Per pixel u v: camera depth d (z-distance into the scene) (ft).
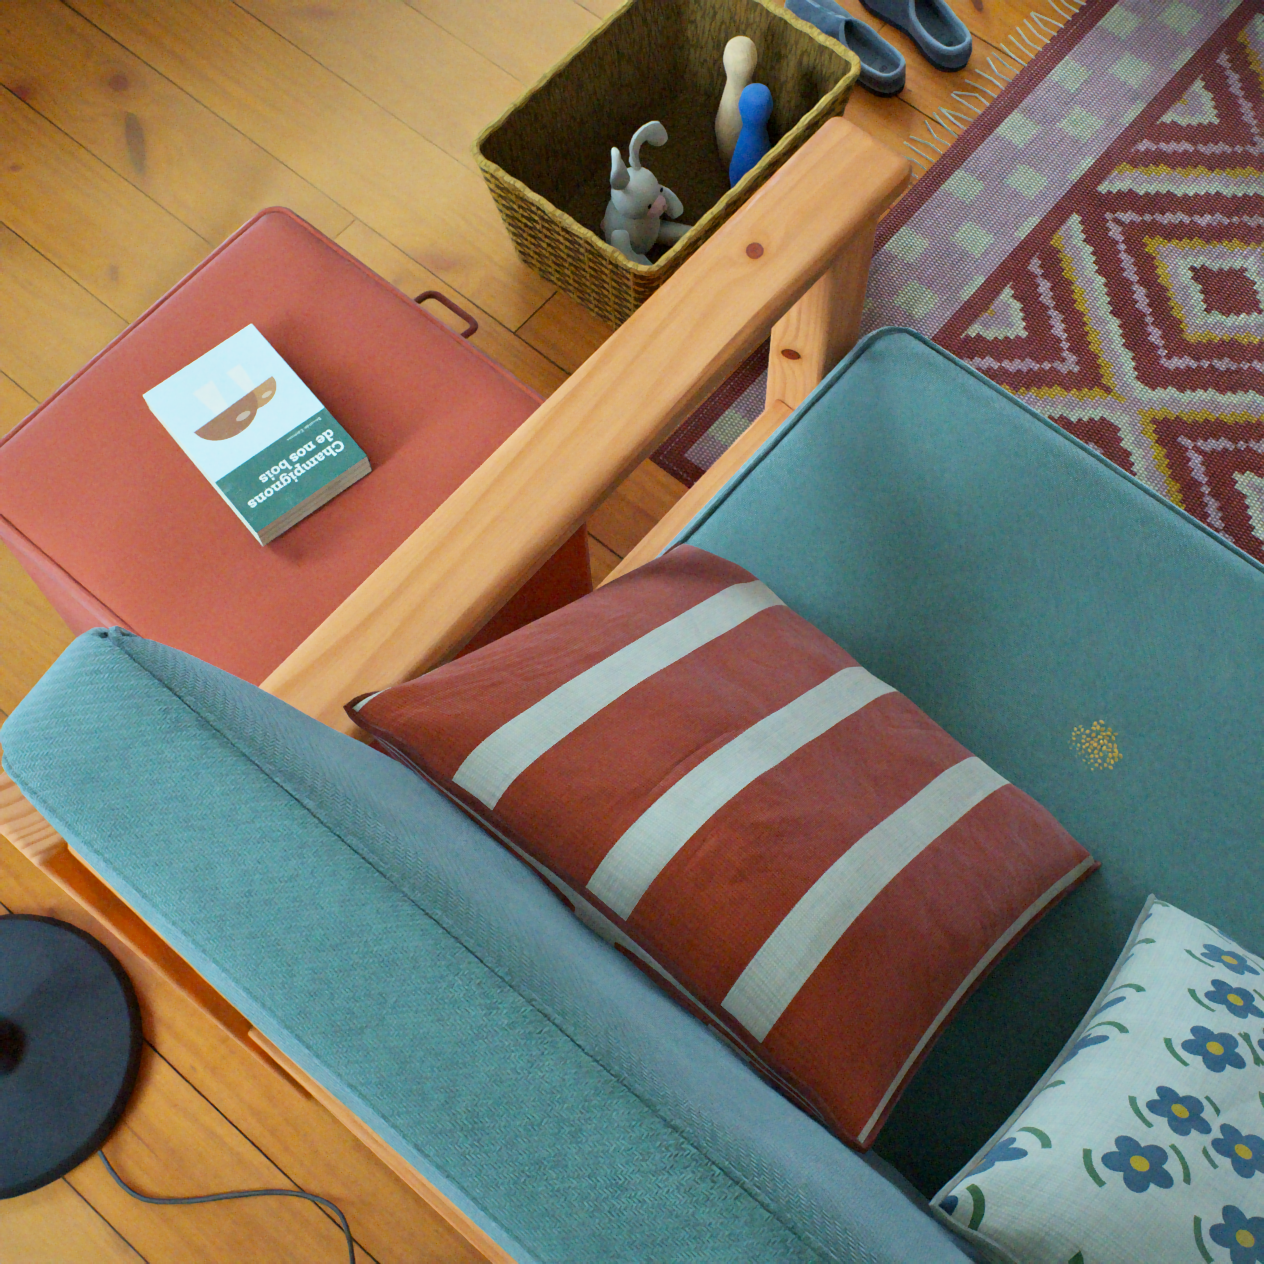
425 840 2.735
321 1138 5.652
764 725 3.938
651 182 6.575
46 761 2.665
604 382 4.406
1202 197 7.036
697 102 7.257
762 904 3.533
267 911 2.551
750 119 6.517
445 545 4.232
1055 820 4.423
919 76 7.325
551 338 6.844
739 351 4.476
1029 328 6.805
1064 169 7.102
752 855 3.585
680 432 6.654
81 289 6.972
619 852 3.593
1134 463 6.561
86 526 5.078
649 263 6.846
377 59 7.409
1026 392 6.691
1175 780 4.598
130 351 5.319
